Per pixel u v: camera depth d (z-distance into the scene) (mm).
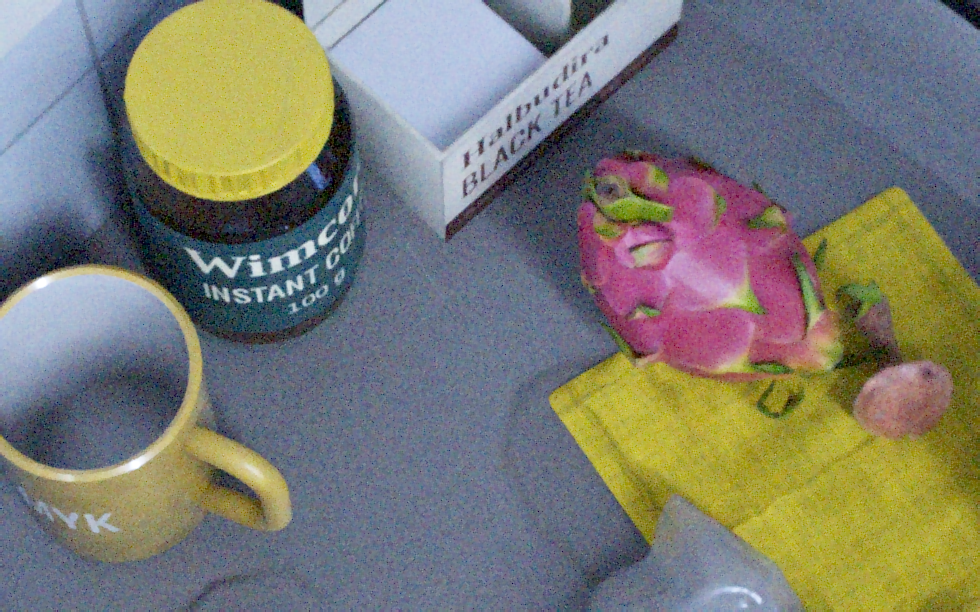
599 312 924
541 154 948
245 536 898
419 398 915
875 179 939
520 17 939
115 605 890
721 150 947
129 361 903
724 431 900
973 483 887
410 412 913
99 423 912
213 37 823
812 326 865
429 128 902
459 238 939
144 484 828
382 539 894
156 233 855
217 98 814
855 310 901
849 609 871
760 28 1105
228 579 891
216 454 823
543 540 890
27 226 902
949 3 971
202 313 897
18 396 878
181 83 817
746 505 889
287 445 910
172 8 880
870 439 896
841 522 884
